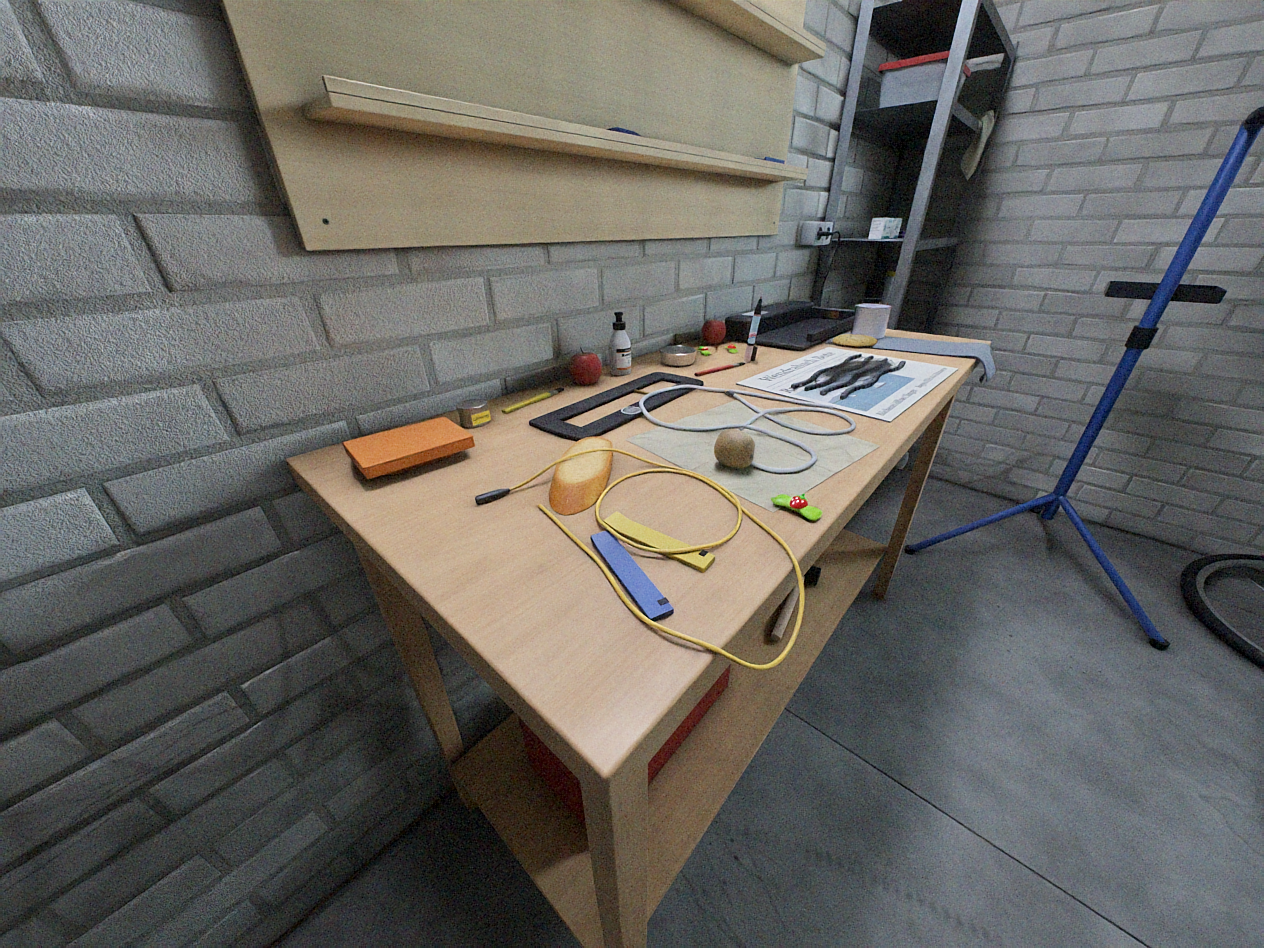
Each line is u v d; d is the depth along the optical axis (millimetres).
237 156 477
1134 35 1445
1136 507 1860
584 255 850
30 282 407
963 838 960
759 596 366
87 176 411
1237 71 1351
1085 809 1007
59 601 483
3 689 473
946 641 1415
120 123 416
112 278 442
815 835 966
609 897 450
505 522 459
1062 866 918
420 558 410
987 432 2103
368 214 564
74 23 383
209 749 641
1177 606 1539
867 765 1091
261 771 704
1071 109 1587
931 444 1277
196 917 700
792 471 542
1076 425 1889
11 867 524
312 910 887
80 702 524
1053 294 1787
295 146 495
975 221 1859
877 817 995
